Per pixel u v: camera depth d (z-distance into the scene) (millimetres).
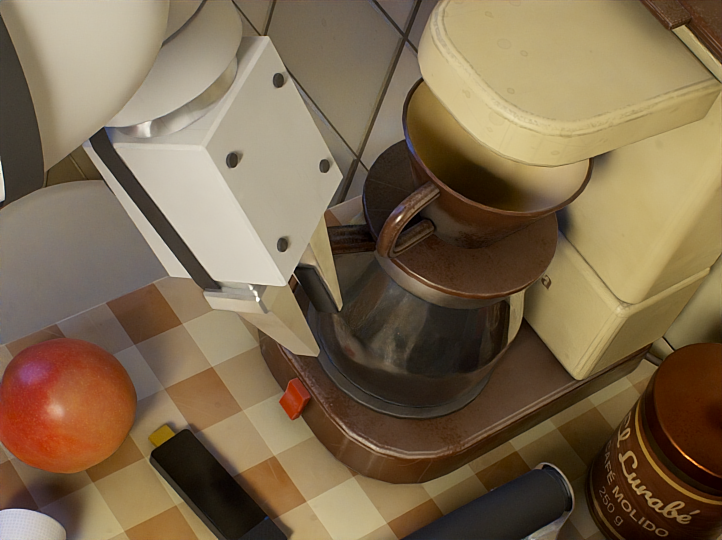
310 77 1339
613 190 890
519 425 977
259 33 1385
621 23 796
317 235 709
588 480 988
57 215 1427
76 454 863
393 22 1216
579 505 986
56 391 851
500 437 972
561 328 977
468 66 751
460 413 955
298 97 651
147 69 487
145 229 661
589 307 946
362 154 1317
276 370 969
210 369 977
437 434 942
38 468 886
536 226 884
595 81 766
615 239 904
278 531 911
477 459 987
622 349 983
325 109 1338
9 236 1405
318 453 961
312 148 663
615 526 961
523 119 740
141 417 945
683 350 925
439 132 866
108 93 467
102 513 902
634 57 783
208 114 609
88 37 452
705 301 1040
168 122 605
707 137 814
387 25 1220
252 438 956
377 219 858
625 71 775
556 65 765
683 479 896
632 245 894
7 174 434
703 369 918
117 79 469
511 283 855
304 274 722
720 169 821
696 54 799
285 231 650
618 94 764
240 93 615
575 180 830
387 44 1229
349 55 1278
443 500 963
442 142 872
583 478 998
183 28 576
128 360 966
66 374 856
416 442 935
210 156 601
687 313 1059
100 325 976
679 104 780
